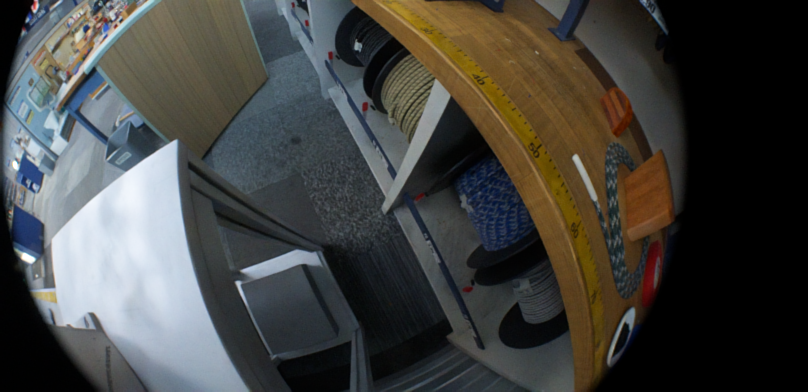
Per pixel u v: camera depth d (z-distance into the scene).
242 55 1.139
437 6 0.298
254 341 0.114
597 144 0.163
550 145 0.167
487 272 0.548
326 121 1.291
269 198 1.082
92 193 1.074
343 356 0.697
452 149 0.568
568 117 0.185
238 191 0.261
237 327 0.108
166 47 0.670
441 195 0.969
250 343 0.107
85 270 0.081
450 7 0.300
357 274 0.898
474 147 0.706
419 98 0.661
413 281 0.865
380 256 0.933
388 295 0.842
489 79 0.209
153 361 0.059
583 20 0.287
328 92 1.326
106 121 1.518
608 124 0.180
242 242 0.972
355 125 1.167
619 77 0.232
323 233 0.995
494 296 0.706
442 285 0.773
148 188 0.130
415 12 0.282
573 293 0.100
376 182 1.105
